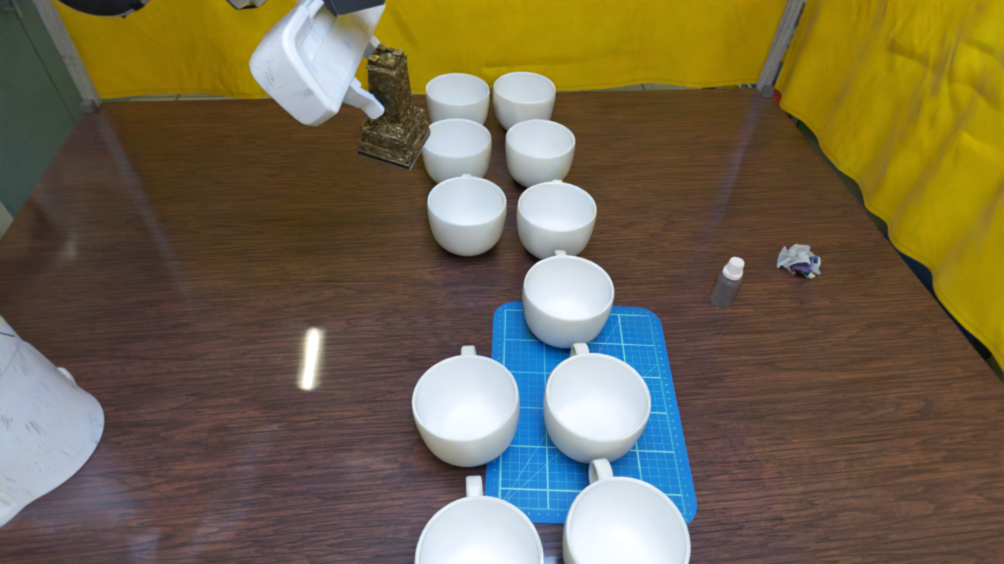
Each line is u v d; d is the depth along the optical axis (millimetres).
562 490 637
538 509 622
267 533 597
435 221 817
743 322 812
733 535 615
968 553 613
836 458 679
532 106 1023
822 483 658
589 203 858
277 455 654
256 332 766
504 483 639
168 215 909
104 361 727
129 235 876
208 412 686
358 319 787
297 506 617
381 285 830
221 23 1041
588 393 697
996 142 767
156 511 607
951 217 847
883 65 944
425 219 928
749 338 793
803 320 819
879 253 918
